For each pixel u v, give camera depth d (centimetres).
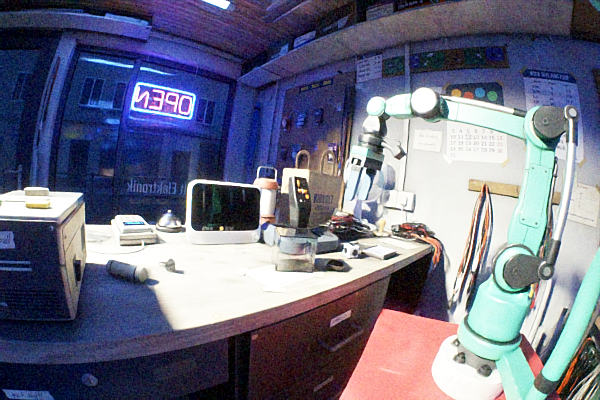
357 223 87.6
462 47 83.4
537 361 22.7
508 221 74.4
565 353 8.5
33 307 12.9
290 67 165.5
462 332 26.1
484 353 21.2
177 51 159.4
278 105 193.6
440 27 82.3
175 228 63.1
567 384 25.6
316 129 157.6
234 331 28.1
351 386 26.9
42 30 72.9
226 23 142.5
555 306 51.9
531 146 20.7
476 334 23.6
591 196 42.6
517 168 71.1
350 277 47.2
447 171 96.7
